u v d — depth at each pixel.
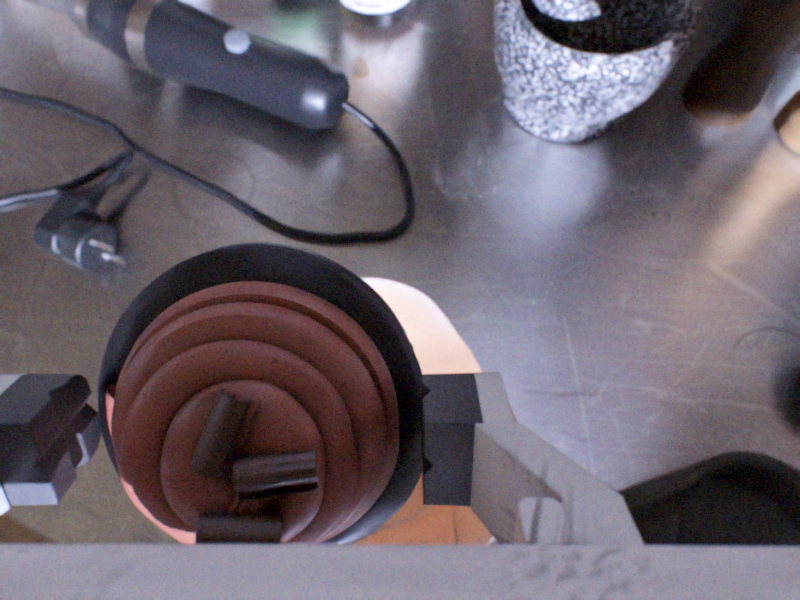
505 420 0.092
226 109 0.490
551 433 0.381
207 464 0.085
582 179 0.452
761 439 0.375
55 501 0.101
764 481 0.347
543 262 0.427
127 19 0.449
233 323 0.094
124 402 0.096
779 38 0.388
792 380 0.389
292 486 0.090
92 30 0.471
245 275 0.105
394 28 0.517
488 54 0.502
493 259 0.429
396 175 0.460
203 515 0.086
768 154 0.455
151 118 0.489
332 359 0.096
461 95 0.487
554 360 0.399
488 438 0.088
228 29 0.447
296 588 0.055
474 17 0.518
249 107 0.490
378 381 0.104
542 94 0.407
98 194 0.440
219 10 0.532
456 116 0.479
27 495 0.100
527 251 0.431
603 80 0.377
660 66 0.377
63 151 0.479
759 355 0.396
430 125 0.476
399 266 0.430
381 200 0.451
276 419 0.088
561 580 0.055
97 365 0.409
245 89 0.444
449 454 0.094
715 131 0.464
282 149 0.473
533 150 0.464
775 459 0.339
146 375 0.095
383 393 0.105
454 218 0.443
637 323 0.407
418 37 0.512
